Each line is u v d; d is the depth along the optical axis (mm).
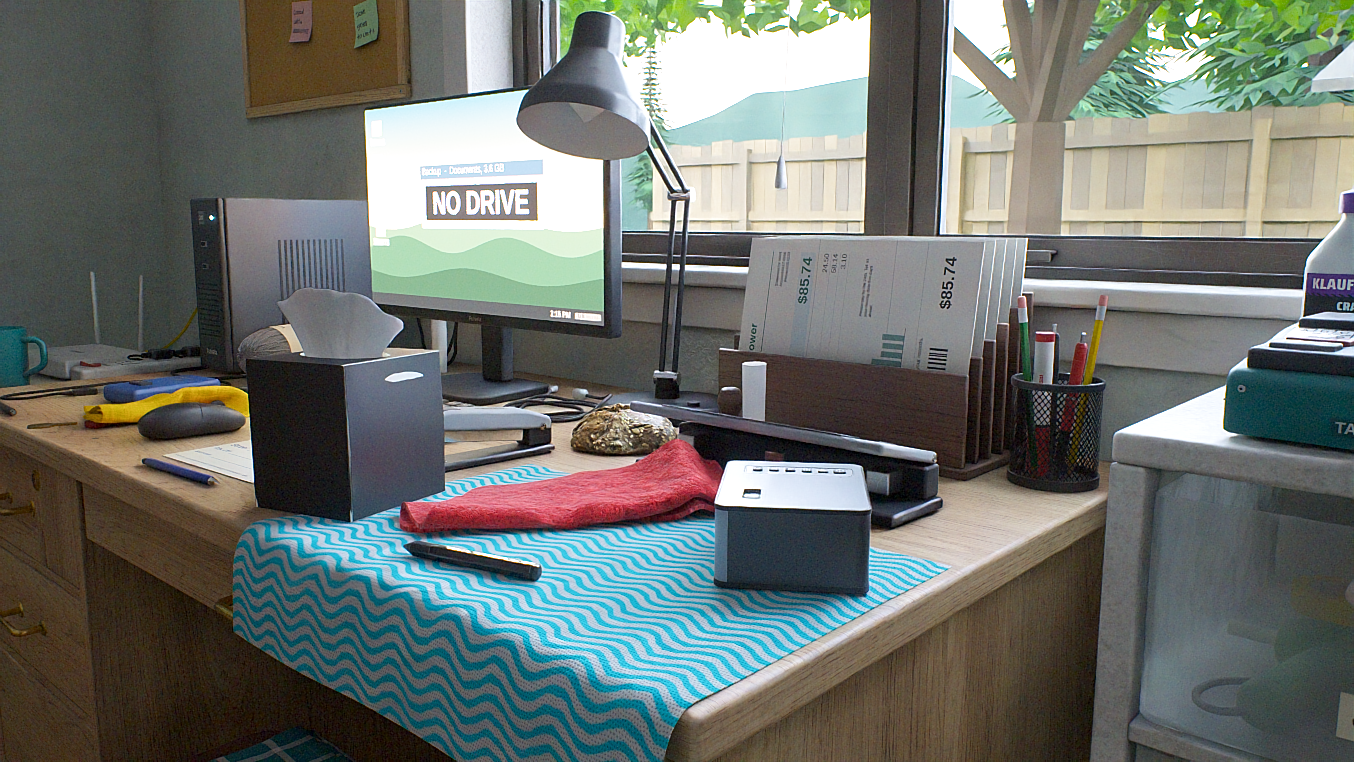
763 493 693
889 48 1281
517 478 964
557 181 1302
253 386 851
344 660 700
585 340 1575
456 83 1699
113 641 1209
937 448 979
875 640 627
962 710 767
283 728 1385
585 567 717
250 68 2160
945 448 974
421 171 1495
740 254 1475
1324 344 586
